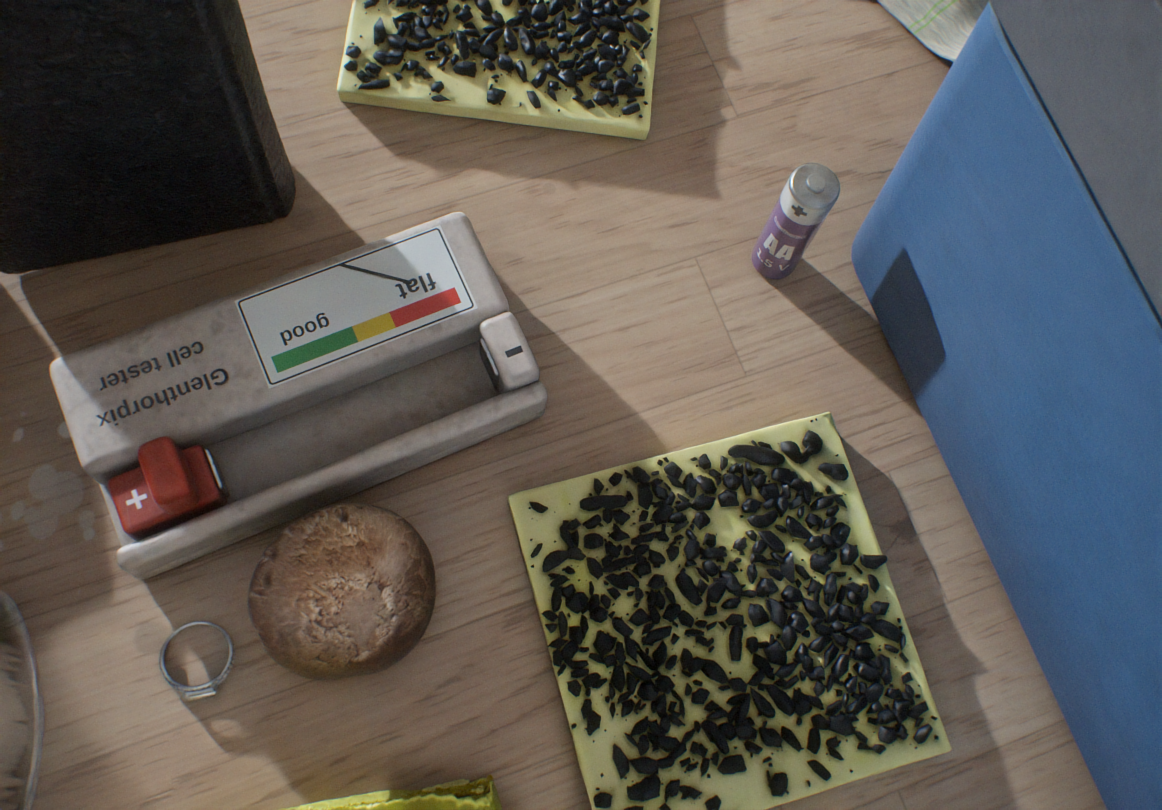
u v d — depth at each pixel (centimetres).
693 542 33.4
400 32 37.9
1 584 32.5
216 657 32.3
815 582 33.4
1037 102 25.3
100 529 33.2
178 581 32.9
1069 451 28.4
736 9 40.4
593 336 36.2
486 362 33.9
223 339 32.7
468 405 34.3
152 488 30.1
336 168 37.3
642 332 36.4
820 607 33.2
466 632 33.1
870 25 40.6
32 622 32.2
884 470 35.6
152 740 31.5
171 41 27.2
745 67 39.7
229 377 32.4
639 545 33.3
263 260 36.1
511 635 33.2
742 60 39.7
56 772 31.1
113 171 31.5
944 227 30.7
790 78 39.7
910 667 33.0
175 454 30.5
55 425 34.0
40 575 32.6
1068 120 24.4
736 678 32.4
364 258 33.7
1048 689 33.9
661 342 36.3
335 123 37.7
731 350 36.4
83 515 33.2
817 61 40.0
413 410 34.2
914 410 36.3
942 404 34.1
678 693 32.3
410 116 38.0
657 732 31.7
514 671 32.9
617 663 32.4
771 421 35.8
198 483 31.7
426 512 34.1
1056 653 32.3
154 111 29.5
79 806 30.9
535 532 33.4
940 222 30.8
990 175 27.8
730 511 34.0
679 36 39.8
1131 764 30.4
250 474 33.2
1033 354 28.6
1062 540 30.1
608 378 35.8
